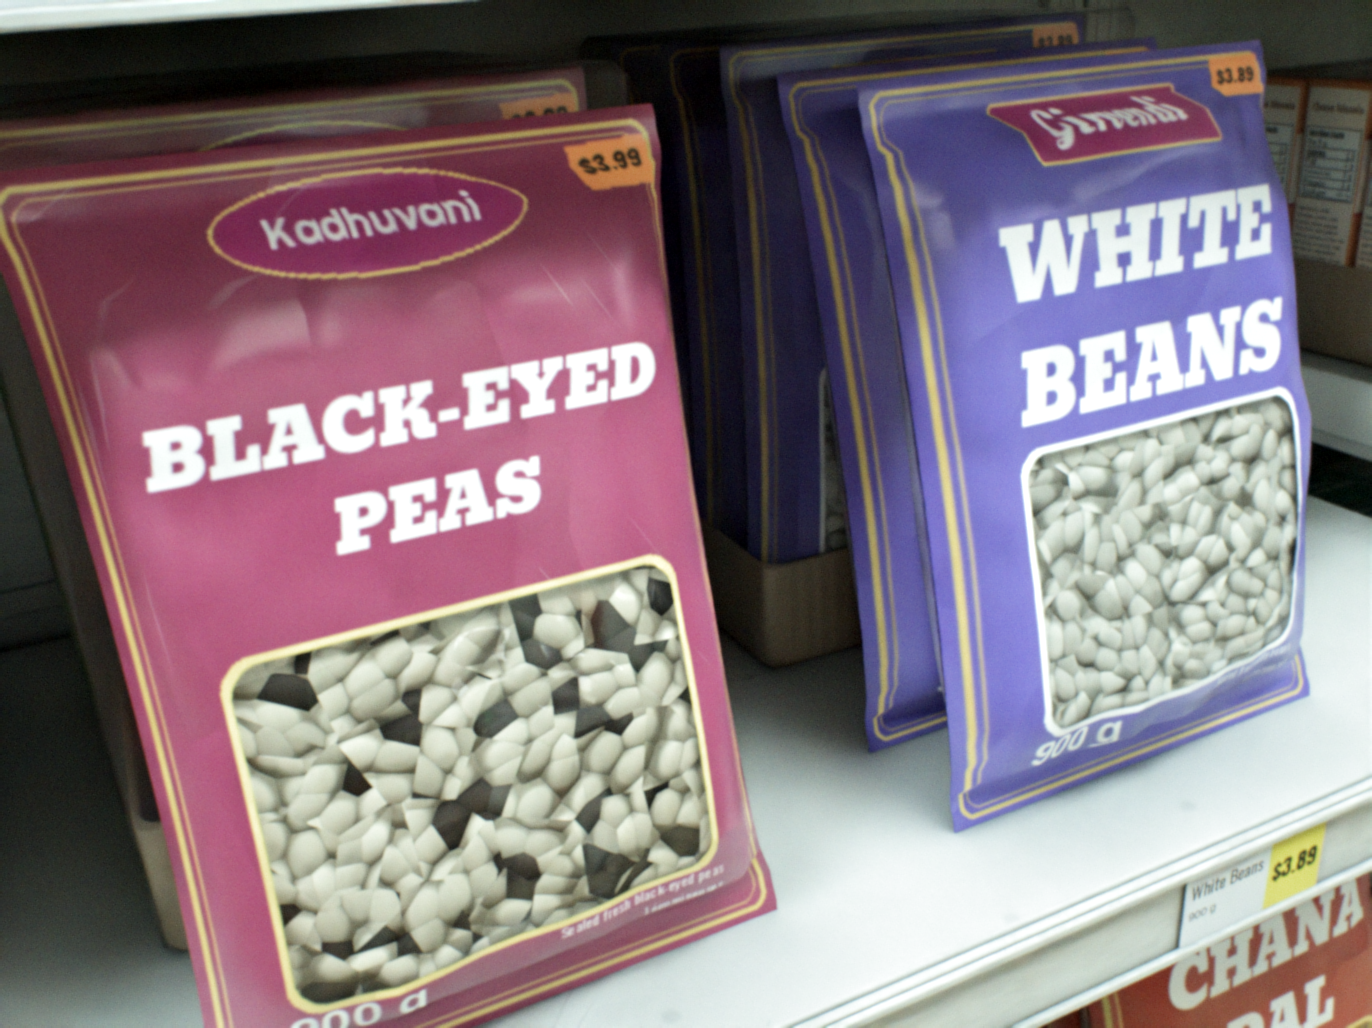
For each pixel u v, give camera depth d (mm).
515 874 300
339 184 284
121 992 342
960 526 359
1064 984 356
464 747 290
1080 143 352
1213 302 371
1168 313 366
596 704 303
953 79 352
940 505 362
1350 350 589
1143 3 689
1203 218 366
